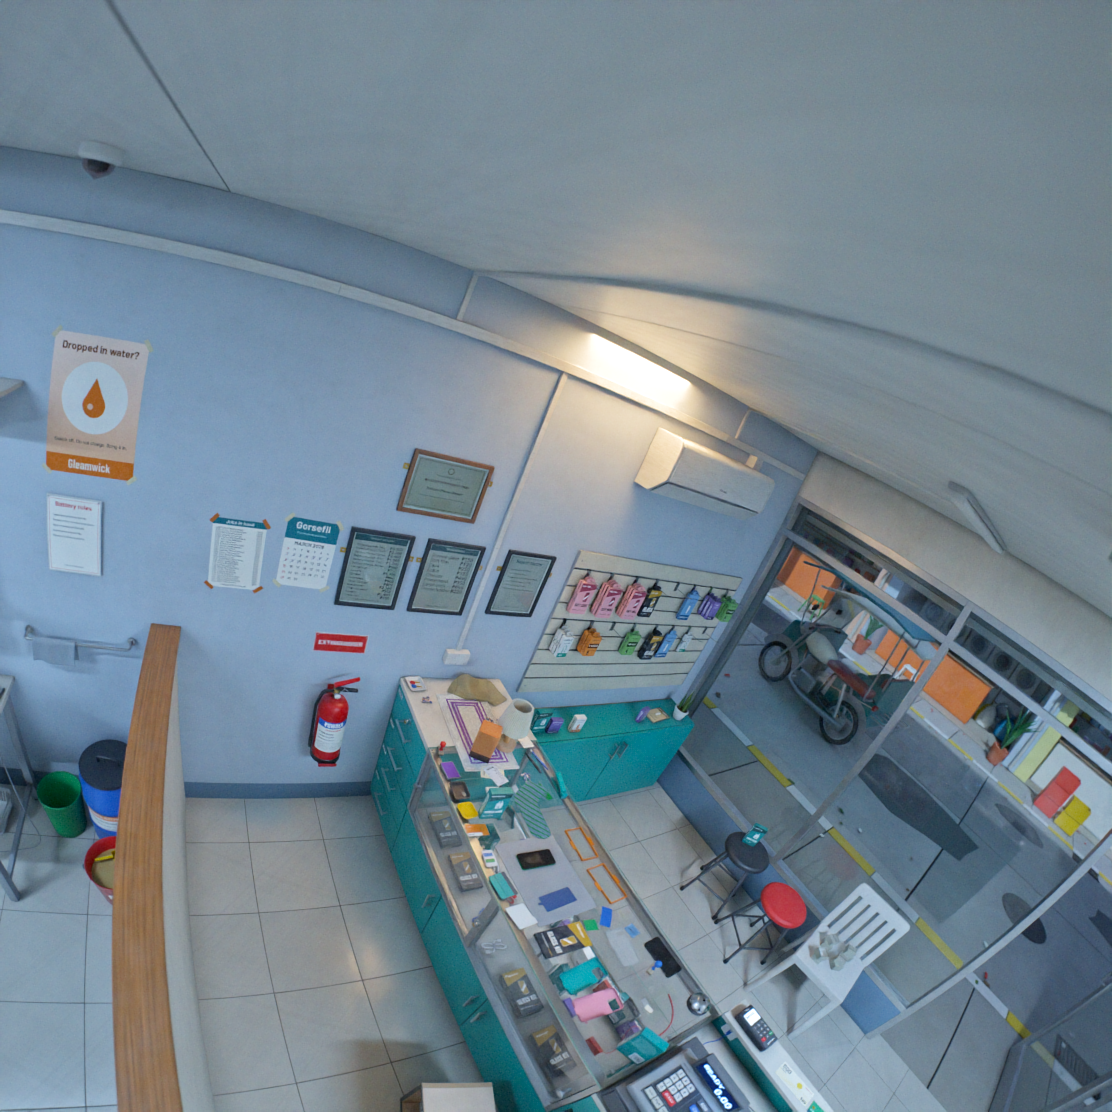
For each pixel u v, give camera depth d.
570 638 2.666
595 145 0.393
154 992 0.683
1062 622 1.759
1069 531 0.817
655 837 3.271
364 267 1.483
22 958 1.034
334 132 0.527
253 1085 1.130
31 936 1.126
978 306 0.324
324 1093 1.219
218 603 1.801
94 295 1.093
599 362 2.072
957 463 0.981
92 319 1.124
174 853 1.394
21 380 1.066
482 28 0.242
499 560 2.349
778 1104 0.998
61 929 1.232
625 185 0.468
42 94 0.390
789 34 0.161
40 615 1.417
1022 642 1.923
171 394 1.375
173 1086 0.535
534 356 1.905
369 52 0.299
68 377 1.160
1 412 1.072
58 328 1.073
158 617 1.693
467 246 1.196
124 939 0.745
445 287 1.642
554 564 2.512
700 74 0.228
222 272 1.274
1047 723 1.742
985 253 0.249
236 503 1.665
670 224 0.536
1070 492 0.592
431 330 1.701
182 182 1.066
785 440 2.875
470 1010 1.579
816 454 3.092
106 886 1.403
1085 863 1.400
